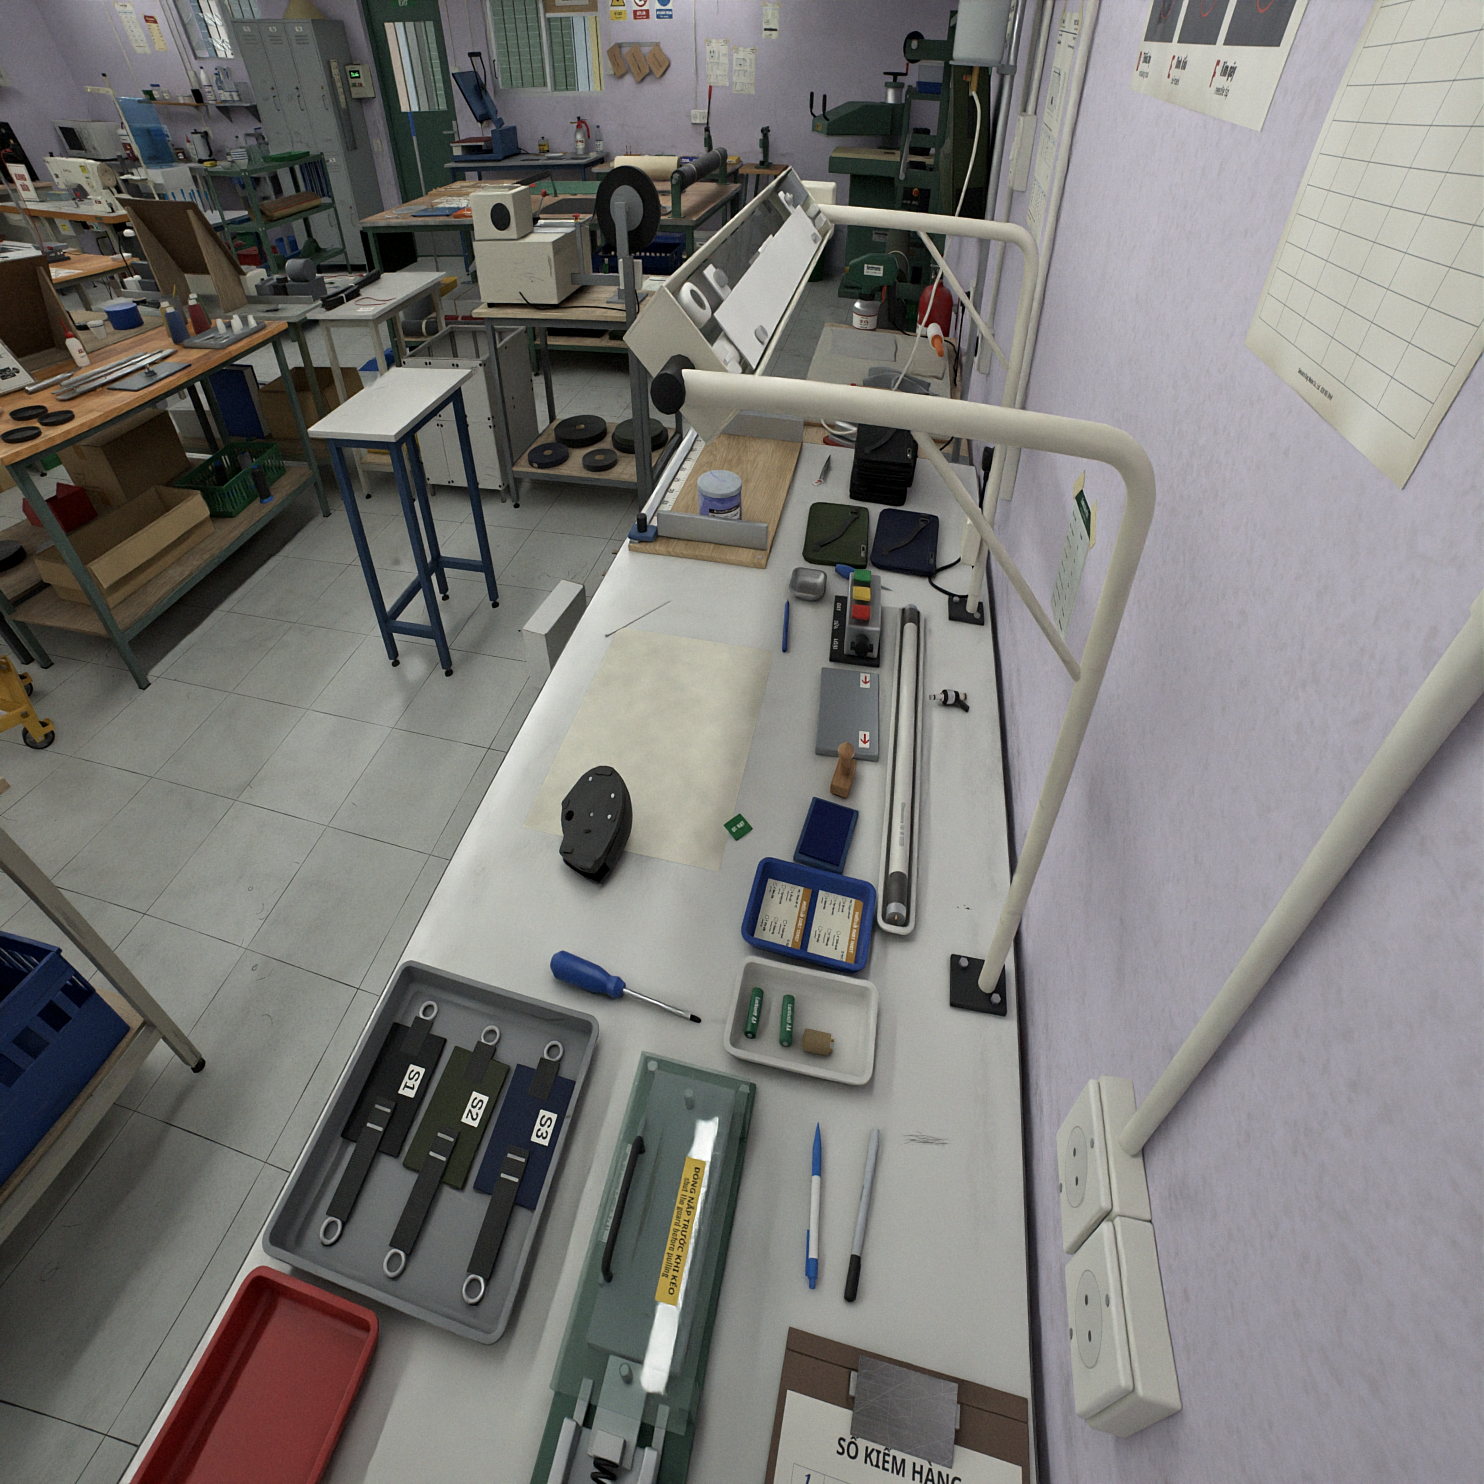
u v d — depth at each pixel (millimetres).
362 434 2082
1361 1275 278
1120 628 671
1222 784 443
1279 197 432
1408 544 298
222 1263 1355
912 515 1585
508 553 3186
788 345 5105
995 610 1387
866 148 5520
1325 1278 296
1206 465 509
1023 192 1454
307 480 3282
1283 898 336
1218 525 482
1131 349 700
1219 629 468
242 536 2942
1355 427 339
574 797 983
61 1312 1303
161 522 2678
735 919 915
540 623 2471
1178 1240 416
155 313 3164
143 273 3270
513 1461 549
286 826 2134
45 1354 1264
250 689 2570
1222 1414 352
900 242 3650
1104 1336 425
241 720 2455
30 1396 1228
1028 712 1024
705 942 892
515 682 2596
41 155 6847
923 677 1232
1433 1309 248
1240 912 402
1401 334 315
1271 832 380
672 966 869
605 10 5755
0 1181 1261
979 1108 752
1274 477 412
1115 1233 451
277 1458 544
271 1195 1442
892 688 1212
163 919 1895
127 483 3077
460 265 7067
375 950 1858
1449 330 288
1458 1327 239
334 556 3201
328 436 2111
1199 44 582
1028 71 1446
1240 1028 385
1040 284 1141
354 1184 679
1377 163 345
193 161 7064
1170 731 533
